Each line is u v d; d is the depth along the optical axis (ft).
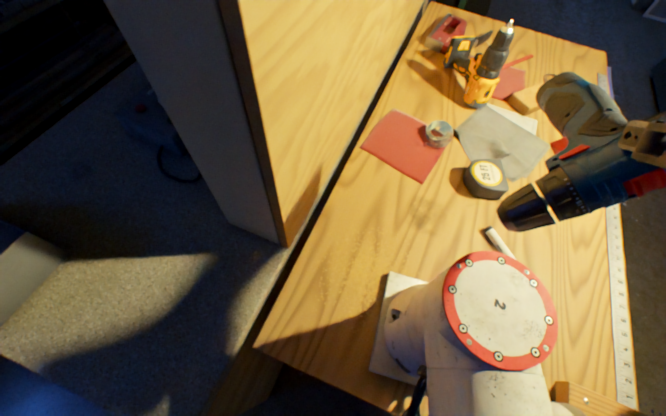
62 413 3.639
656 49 8.934
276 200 1.304
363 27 1.515
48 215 1.780
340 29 1.213
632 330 4.704
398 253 1.840
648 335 4.685
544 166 2.291
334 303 1.662
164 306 1.584
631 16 9.832
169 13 0.697
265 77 0.807
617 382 1.570
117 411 1.351
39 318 1.509
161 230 1.790
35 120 5.179
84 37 5.996
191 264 1.705
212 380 1.438
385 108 2.466
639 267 5.265
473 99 2.435
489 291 0.996
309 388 3.972
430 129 2.327
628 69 8.291
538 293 1.006
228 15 0.639
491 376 0.884
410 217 1.973
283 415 3.806
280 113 0.980
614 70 8.212
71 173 1.931
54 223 1.758
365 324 1.620
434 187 2.110
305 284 1.701
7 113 5.052
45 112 5.273
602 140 0.881
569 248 1.954
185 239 1.775
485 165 2.056
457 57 2.627
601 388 1.558
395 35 2.505
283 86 0.927
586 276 1.866
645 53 8.774
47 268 1.587
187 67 0.825
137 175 1.964
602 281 1.858
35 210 1.788
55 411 3.643
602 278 1.868
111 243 1.727
